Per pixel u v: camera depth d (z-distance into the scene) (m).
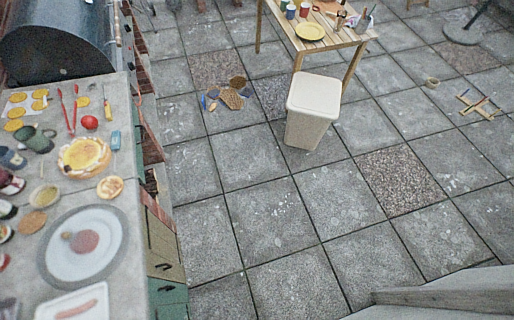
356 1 3.546
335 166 2.119
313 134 1.969
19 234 0.893
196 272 1.659
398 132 2.348
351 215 1.898
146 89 2.379
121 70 1.377
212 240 1.771
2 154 0.995
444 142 2.291
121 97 1.247
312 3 2.089
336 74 2.729
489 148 2.274
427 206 1.969
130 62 1.489
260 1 2.359
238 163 2.104
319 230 1.832
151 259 1.024
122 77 1.321
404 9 3.466
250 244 1.765
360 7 3.467
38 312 0.753
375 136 2.301
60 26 1.112
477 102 2.545
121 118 1.178
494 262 1.759
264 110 2.417
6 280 0.819
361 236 1.819
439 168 2.144
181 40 2.963
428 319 1.011
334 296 1.613
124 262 0.854
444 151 2.239
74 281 0.821
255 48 2.831
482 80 2.746
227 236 1.789
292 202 1.939
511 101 2.588
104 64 1.293
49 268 0.823
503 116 2.480
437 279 1.693
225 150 2.167
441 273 1.709
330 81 1.898
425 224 1.883
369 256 1.748
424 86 2.675
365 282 1.660
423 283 1.671
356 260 1.731
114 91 1.267
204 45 2.912
